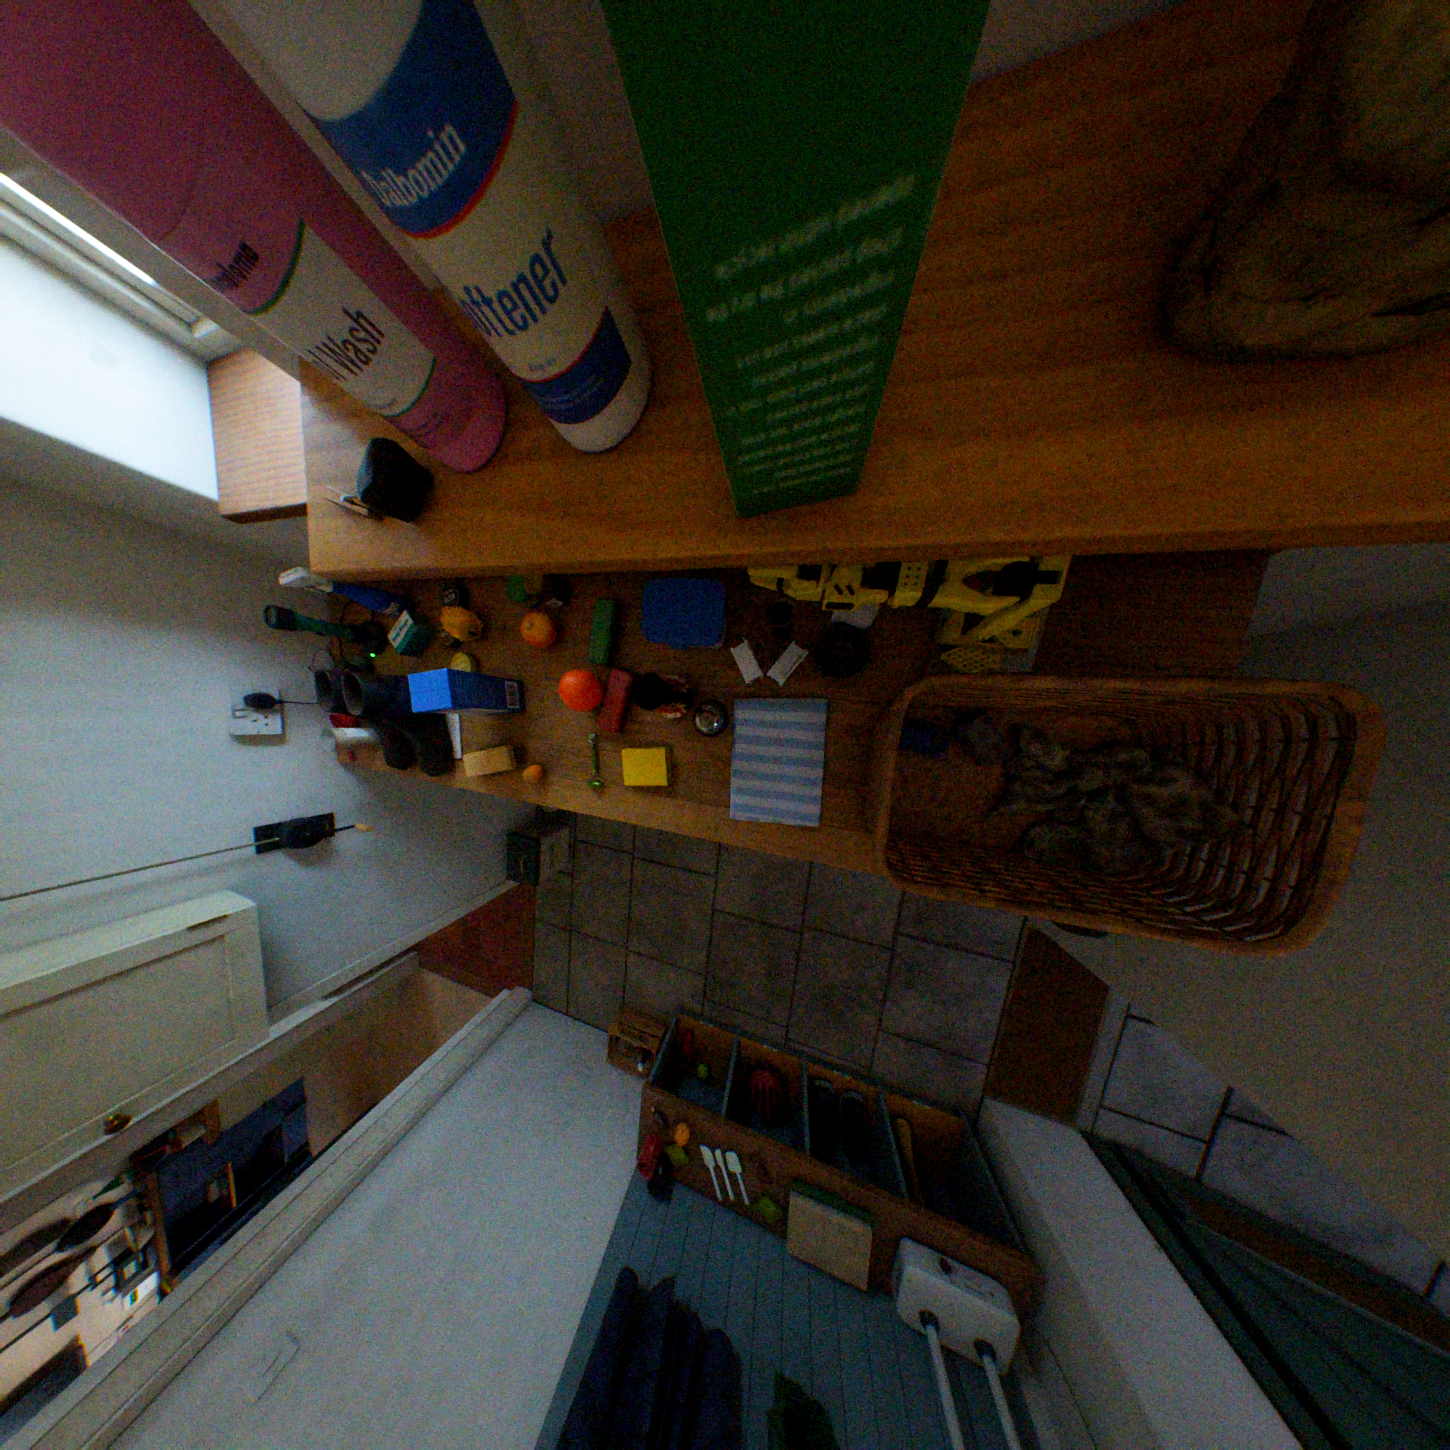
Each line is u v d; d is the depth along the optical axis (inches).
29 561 24.73
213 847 34.43
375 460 9.43
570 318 6.11
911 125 2.79
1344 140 3.26
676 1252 47.63
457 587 32.78
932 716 22.45
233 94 4.84
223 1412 34.71
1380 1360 35.49
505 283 5.43
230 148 4.90
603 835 74.01
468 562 10.59
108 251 18.28
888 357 4.55
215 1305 39.00
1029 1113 55.53
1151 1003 34.02
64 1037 25.24
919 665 22.62
